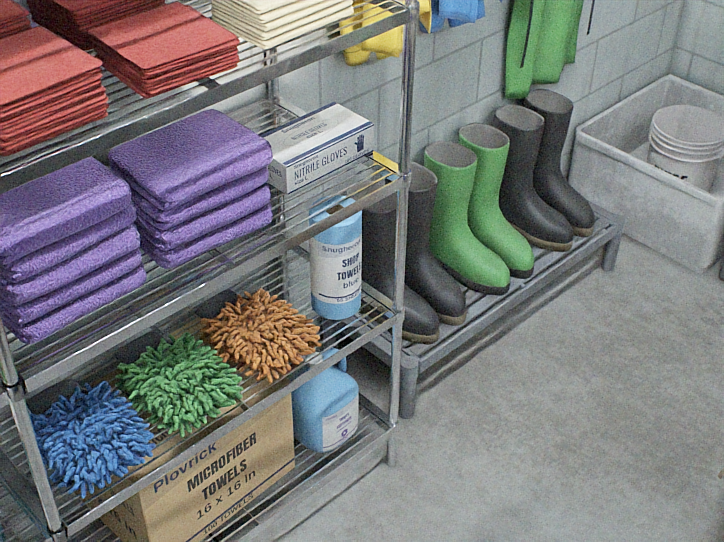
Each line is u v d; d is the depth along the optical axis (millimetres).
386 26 1773
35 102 1379
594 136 3494
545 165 3064
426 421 2740
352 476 2587
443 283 2743
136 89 1540
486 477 2589
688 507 2521
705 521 2488
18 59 1437
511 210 3049
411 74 1890
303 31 1699
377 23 1753
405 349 2677
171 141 1795
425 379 2867
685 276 3248
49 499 1732
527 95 2939
